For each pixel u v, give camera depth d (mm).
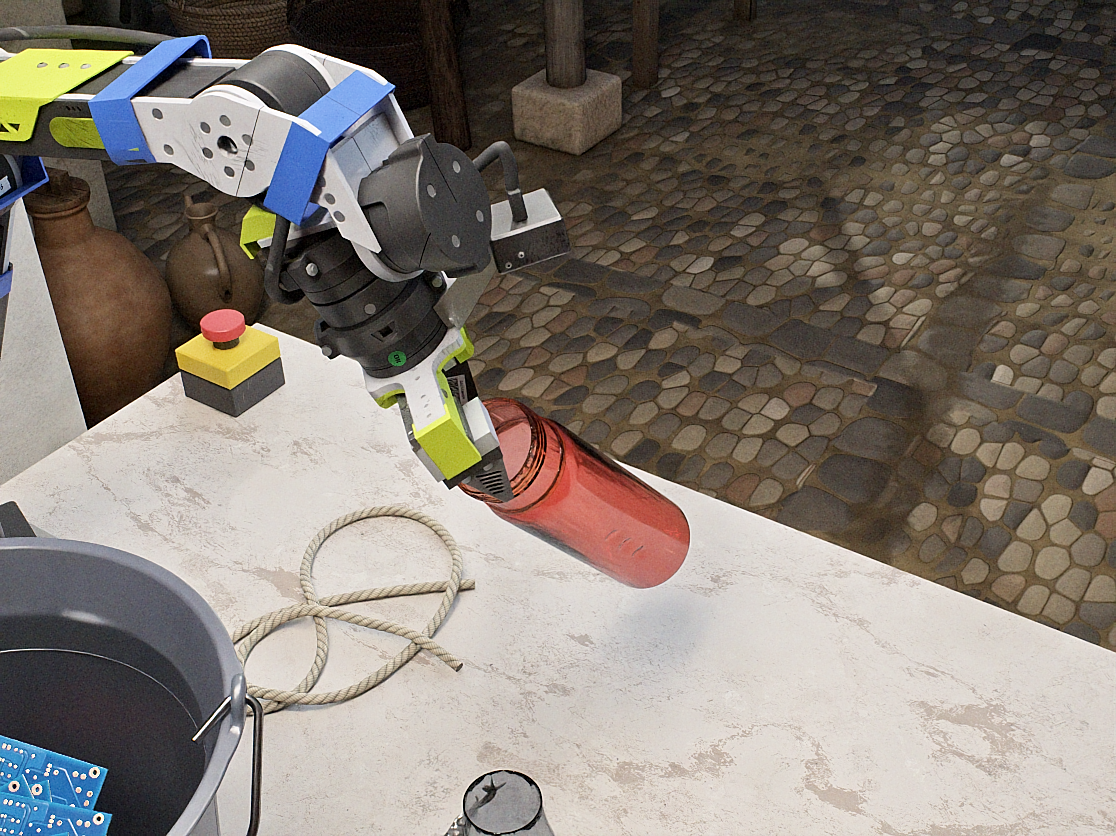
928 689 1024
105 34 800
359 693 1034
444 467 745
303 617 1105
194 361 1315
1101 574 2167
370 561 1156
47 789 822
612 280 2929
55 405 2179
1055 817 931
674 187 3261
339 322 767
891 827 928
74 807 811
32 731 887
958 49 3869
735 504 2329
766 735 994
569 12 3284
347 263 744
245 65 726
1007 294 2834
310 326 2820
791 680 1035
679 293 2878
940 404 2533
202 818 731
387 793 963
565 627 1087
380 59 3509
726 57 3880
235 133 703
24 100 747
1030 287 2853
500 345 2742
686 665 1051
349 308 758
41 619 843
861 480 2370
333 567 1151
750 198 3205
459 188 722
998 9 4100
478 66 3885
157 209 3251
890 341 2709
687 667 1049
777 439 2469
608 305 2849
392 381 786
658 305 2843
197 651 781
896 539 2242
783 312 2806
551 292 2897
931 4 4151
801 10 4149
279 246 720
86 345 2338
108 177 3393
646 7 3600
